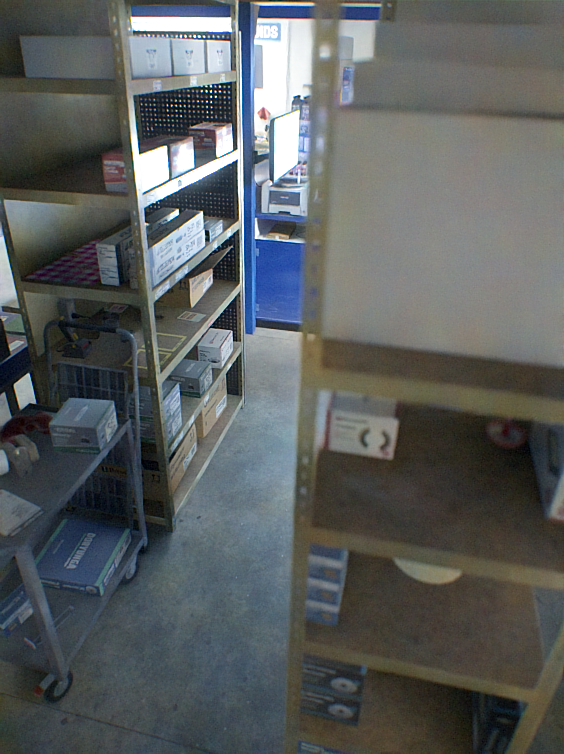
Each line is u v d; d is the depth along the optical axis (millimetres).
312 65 759
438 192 912
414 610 1453
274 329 4973
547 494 1231
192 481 3101
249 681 2207
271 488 3186
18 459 1949
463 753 1534
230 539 2849
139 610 2475
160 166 2220
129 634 2372
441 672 1312
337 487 1288
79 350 2542
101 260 2287
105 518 2952
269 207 4412
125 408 2445
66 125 2542
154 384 2443
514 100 1008
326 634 1388
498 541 1155
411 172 906
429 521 1201
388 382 972
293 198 4336
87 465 2048
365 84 1053
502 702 1409
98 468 2933
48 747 1972
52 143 2465
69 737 2004
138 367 2512
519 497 1272
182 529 2900
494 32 1205
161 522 2870
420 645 1367
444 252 956
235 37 2804
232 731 2041
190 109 3052
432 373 978
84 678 2198
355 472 1335
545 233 905
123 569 2388
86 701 2120
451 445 1435
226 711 2103
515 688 1280
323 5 722
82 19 2538
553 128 831
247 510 3031
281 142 4098
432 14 1613
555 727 2071
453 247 949
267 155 4260
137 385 2446
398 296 1013
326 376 995
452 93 1026
